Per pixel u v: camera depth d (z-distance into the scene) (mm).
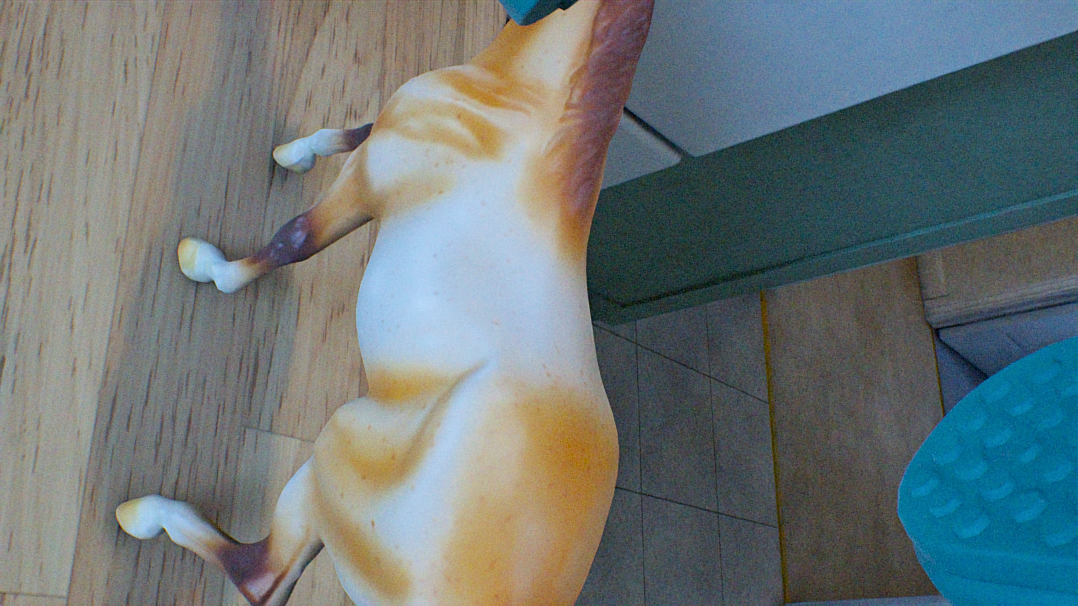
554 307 198
